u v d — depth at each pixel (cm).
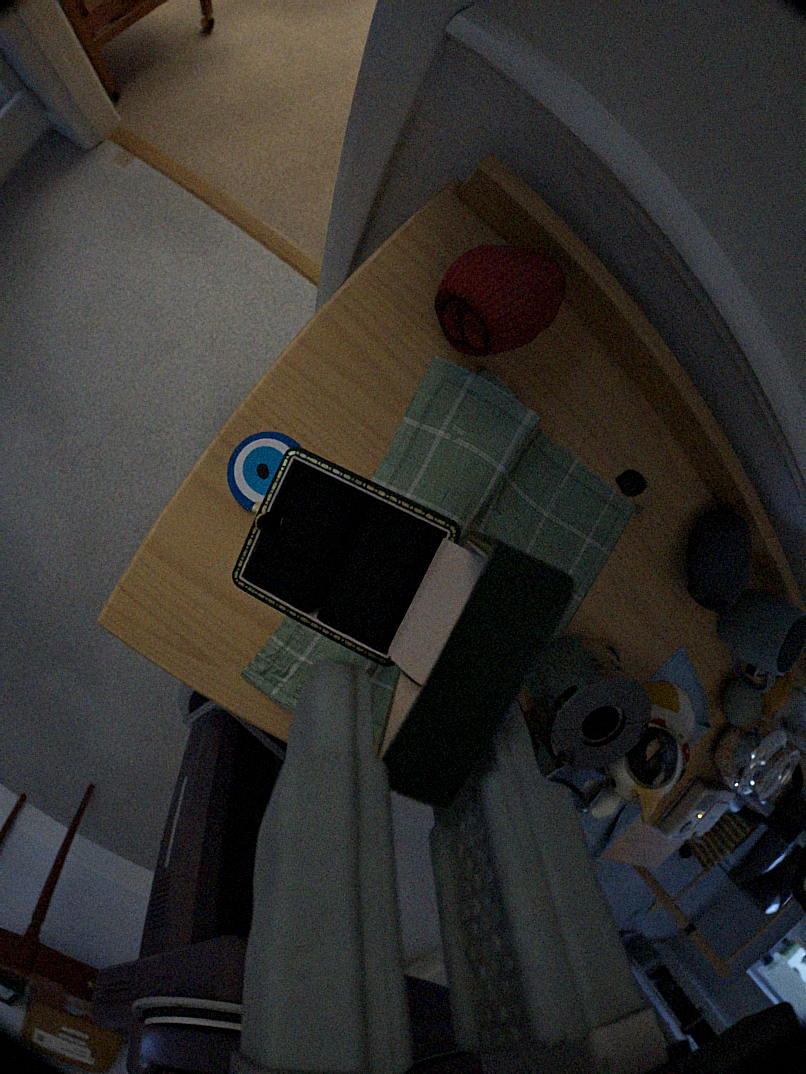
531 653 6.3
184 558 29.2
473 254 24.9
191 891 43.0
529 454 33.2
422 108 24.6
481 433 30.7
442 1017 26.7
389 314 29.0
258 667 31.6
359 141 30.2
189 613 30.1
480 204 27.2
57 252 80.8
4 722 99.9
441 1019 26.3
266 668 31.6
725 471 33.4
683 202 18.5
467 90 20.7
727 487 35.1
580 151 19.6
